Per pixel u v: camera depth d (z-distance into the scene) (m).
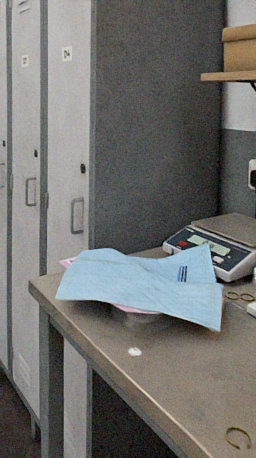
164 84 1.174
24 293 1.506
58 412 0.886
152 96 1.153
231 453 0.454
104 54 1.058
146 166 1.158
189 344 0.663
